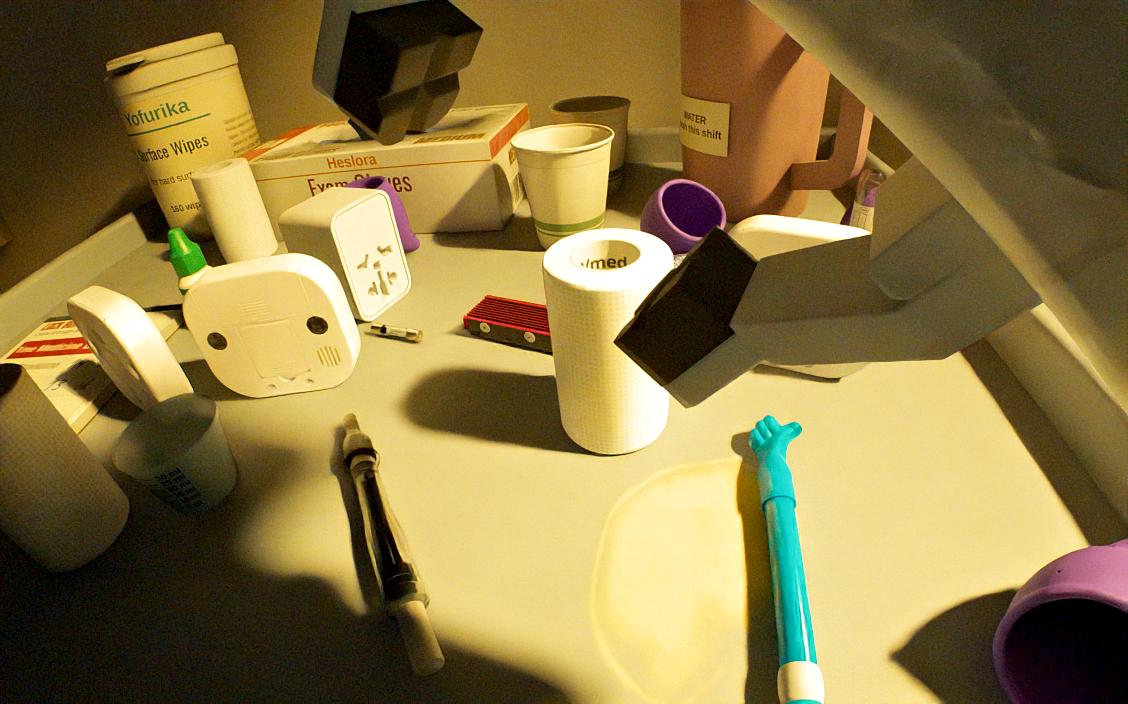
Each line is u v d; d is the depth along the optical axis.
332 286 0.224
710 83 0.317
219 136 0.399
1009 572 0.146
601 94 0.507
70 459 0.162
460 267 0.343
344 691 0.136
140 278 0.388
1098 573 0.103
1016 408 0.203
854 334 0.054
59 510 0.157
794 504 0.169
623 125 0.395
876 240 0.050
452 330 0.284
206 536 0.182
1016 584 0.143
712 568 0.161
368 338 0.284
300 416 0.235
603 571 0.165
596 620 0.151
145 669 0.139
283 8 0.471
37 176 0.603
